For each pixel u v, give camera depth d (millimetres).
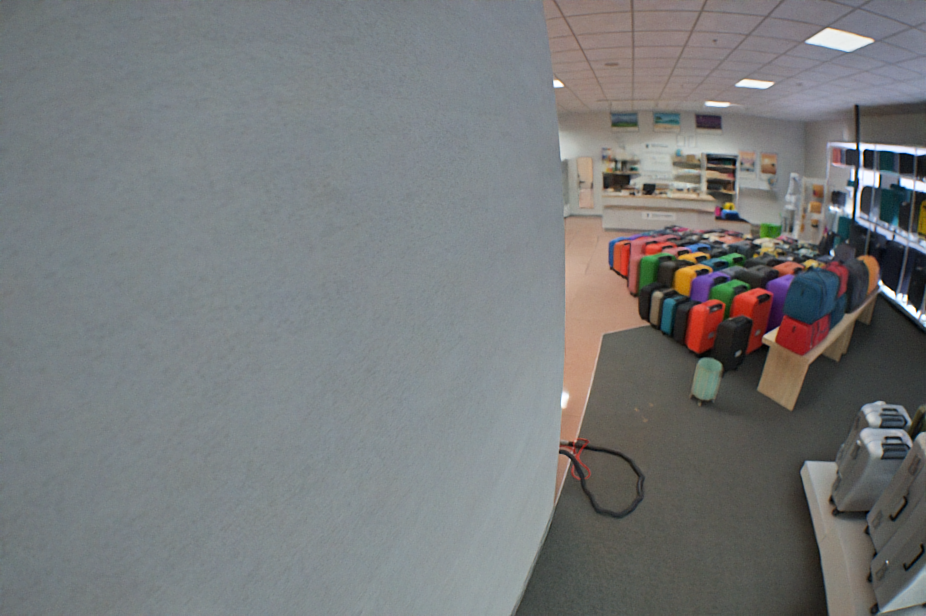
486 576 891
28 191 106
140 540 166
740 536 1449
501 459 861
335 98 304
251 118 232
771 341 2246
